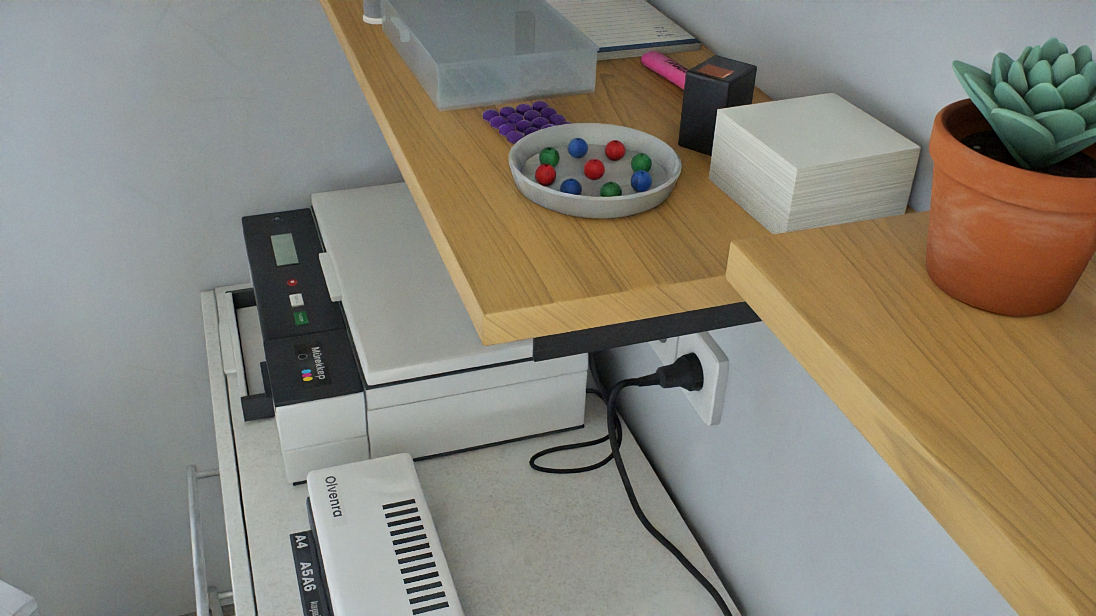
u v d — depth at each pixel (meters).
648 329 0.594
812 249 0.476
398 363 1.073
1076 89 0.390
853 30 0.695
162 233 1.383
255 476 1.124
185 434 1.572
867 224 0.498
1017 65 0.401
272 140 1.362
